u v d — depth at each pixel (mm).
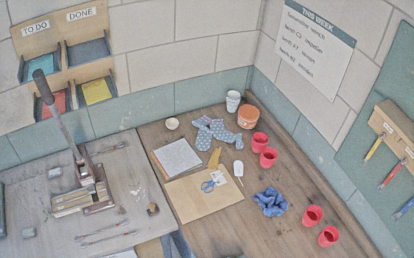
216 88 1514
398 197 813
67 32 884
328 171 1194
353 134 972
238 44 1358
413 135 651
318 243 1034
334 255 1011
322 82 1074
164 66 1248
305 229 1097
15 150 1111
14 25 739
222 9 1162
